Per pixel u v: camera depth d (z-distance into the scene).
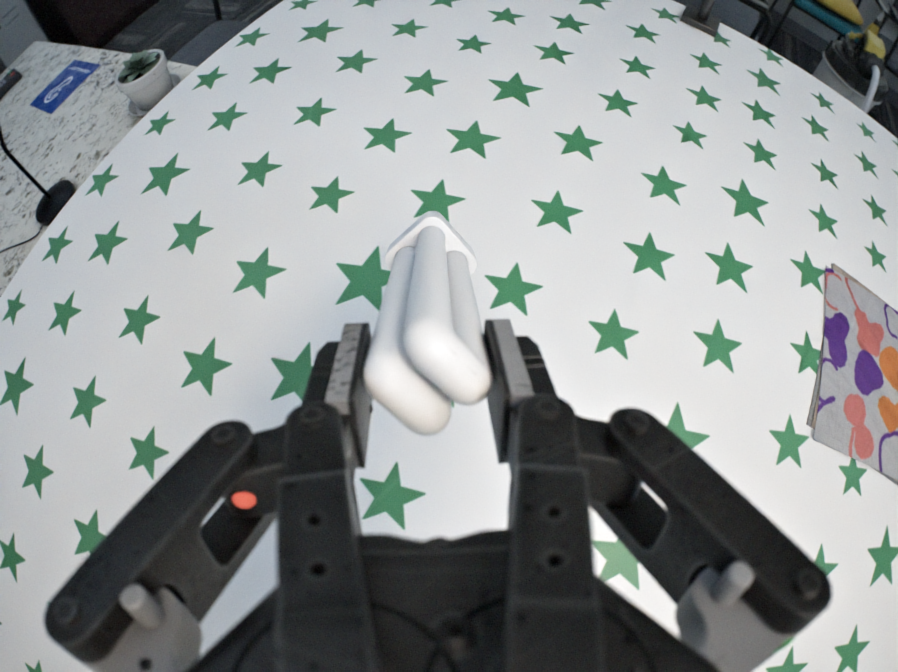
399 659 0.054
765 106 0.491
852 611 0.278
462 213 0.413
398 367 0.111
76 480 0.322
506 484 0.331
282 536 0.065
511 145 0.443
